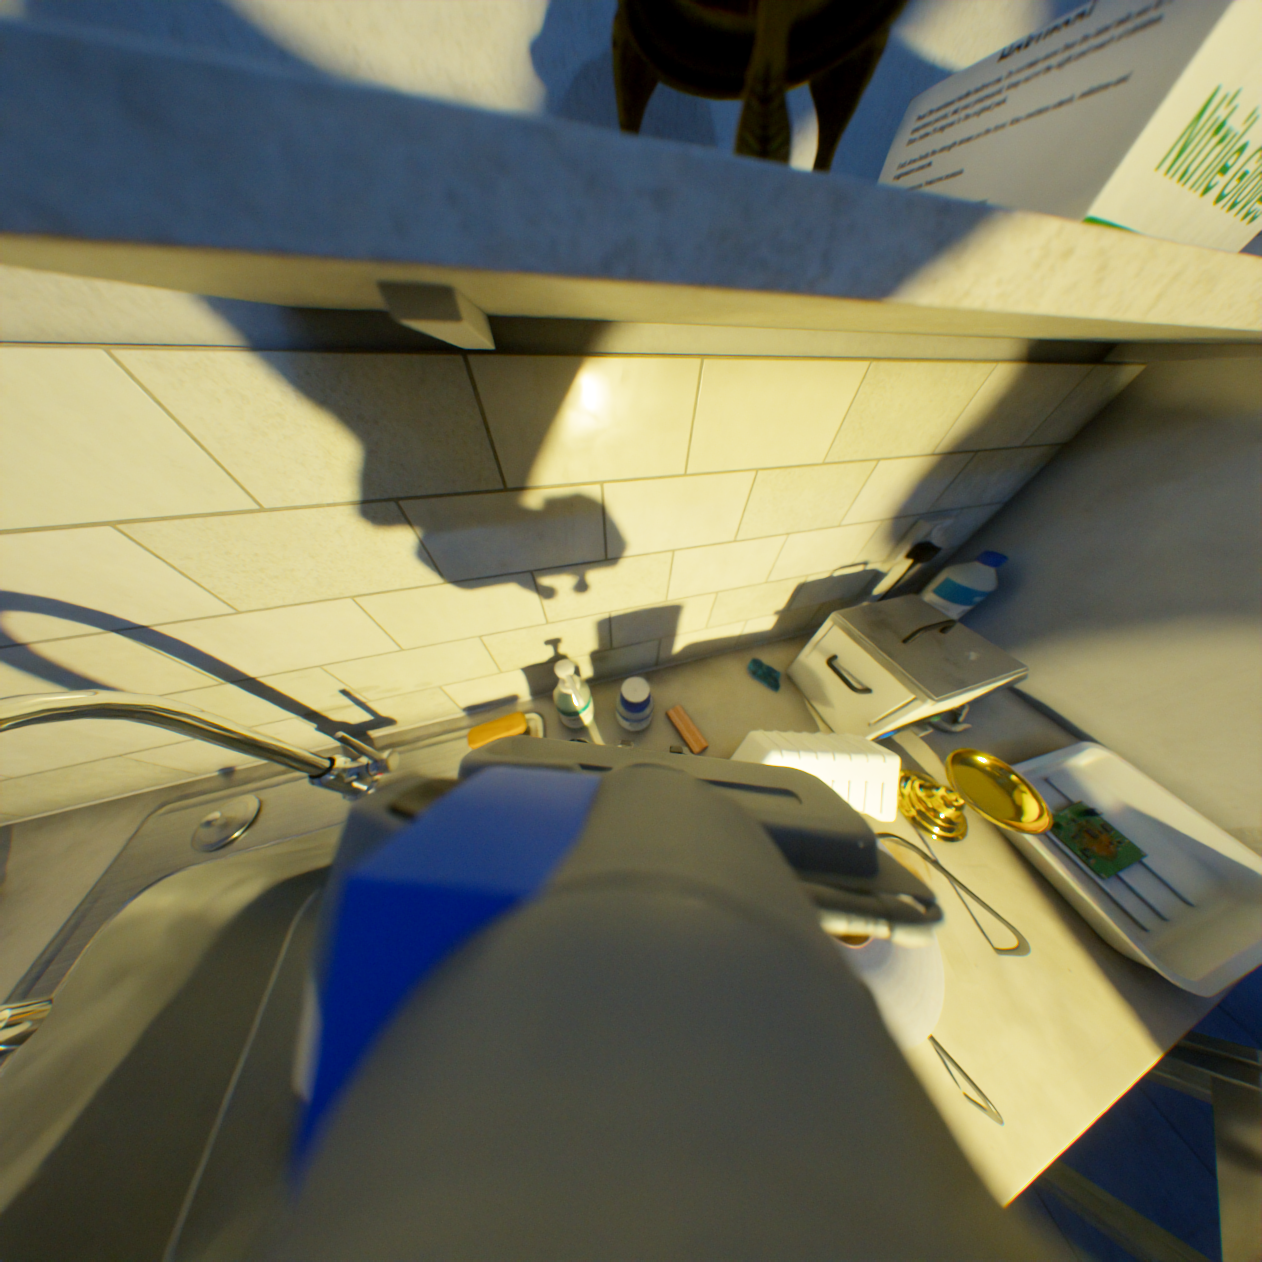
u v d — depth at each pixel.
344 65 0.132
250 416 0.195
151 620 0.267
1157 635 0.426
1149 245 0.109
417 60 0.135
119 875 0.359
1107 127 0.111
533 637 0.433
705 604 0.498
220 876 0.400
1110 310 0.123
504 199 0.063
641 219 0.071
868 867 0.101
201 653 0.304
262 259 0.062
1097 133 0.113
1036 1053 0.282
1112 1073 0.275
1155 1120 0.716
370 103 0.052
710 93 0.122
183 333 0.169
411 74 0.137
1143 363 0.391
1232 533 0.366
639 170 0.066
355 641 0.348
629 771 0.080
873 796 0.376
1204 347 0.309
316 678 0.371
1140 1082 0.753
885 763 0.374
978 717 0.539
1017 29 0.176
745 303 0.107
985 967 0.320
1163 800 0.413
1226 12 0.091
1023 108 0.125
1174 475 0.393
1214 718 0.399
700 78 0.119
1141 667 0.443
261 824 0.399
